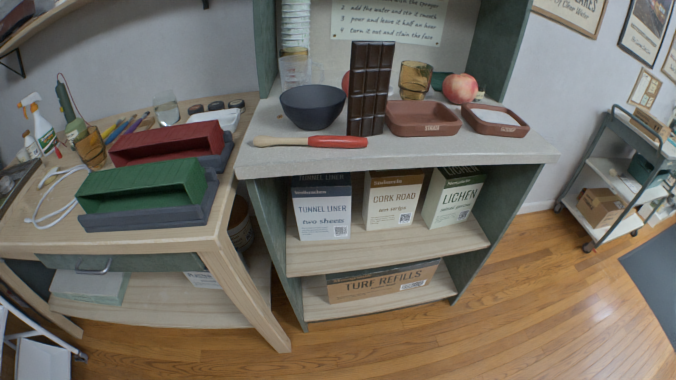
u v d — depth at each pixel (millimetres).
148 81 590
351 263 707
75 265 282
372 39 720
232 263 453
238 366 787
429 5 677
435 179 752
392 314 1068
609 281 1273
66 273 533
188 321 659
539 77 968
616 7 749
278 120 476
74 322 606
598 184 1768
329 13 636
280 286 1090
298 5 529
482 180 758
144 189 337
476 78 805
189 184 314
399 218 801
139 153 406
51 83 379
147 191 342
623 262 1393
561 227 1607
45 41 275
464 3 690
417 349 958
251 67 697
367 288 929
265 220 490
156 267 378
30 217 228
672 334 928
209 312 704
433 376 876
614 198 1414
